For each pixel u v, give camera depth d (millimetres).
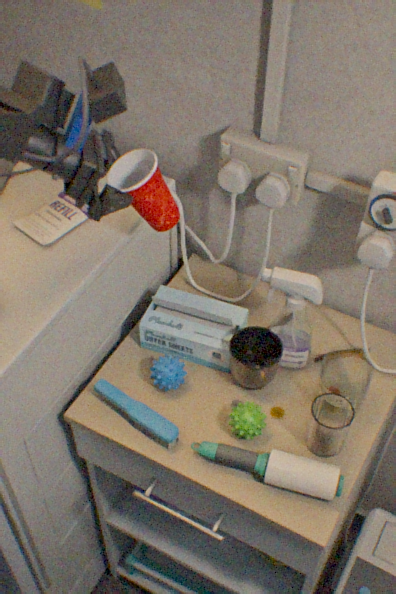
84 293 1162
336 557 1908
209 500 1193
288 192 1180
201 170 1305
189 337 1243
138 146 1341
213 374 1273
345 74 1042
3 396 1064
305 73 1071
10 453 1154
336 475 1098
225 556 1528
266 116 1136
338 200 1203
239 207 1324
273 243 1346
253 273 1433
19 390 1098
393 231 1083
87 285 1158
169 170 1345
